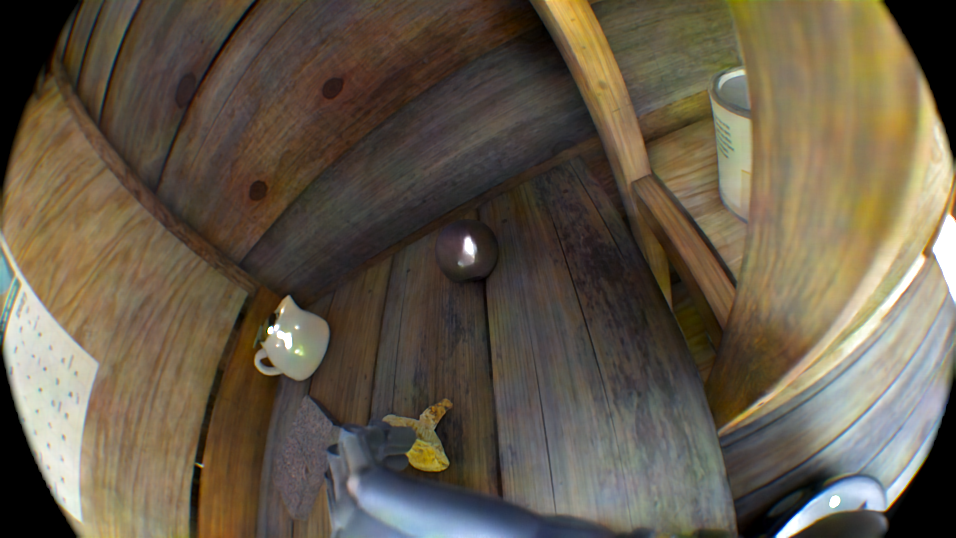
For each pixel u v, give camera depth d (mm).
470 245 281
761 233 90
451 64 287
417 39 263
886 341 299
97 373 147
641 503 129
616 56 280
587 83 255
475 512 73
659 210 292
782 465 442
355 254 494
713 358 463
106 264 208
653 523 116
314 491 255
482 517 71
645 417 162
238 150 326
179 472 211
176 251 353
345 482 101
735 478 529
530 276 289
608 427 172
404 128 348
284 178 372
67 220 125
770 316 99
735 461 563
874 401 261
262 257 488
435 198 425
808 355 72
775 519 299
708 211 254
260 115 298
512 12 244
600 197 297
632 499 134
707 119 317
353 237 468
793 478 386
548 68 298
